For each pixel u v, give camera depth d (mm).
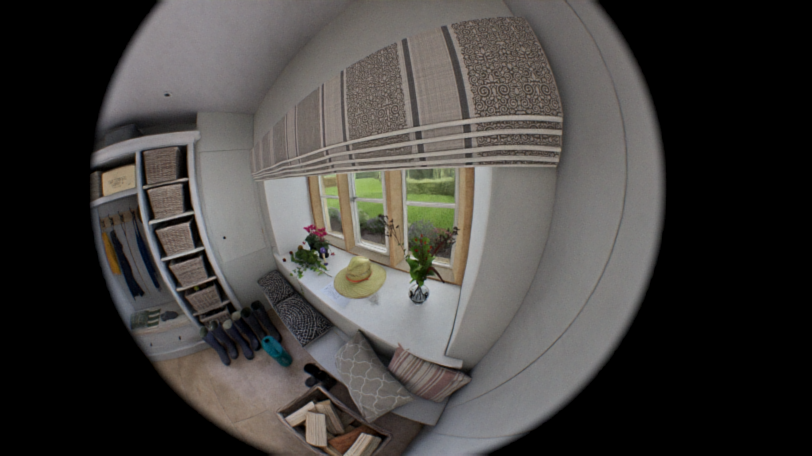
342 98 325
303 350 803
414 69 219
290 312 831
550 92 105
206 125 780
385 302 715
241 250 1094
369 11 317
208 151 839
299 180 1421
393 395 259
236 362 388
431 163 261
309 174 510
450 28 162
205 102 634
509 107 152
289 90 653
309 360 710
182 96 397
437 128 229
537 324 112
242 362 425
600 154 52
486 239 271
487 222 269
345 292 791
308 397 286
